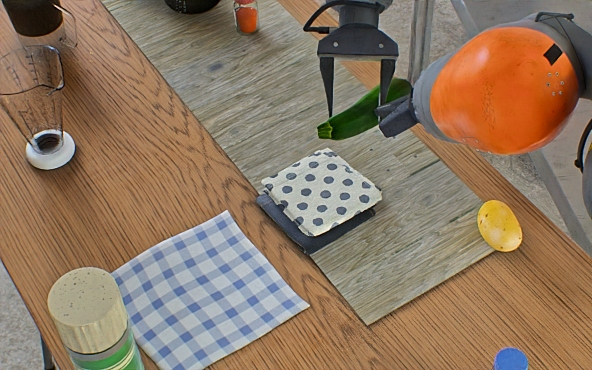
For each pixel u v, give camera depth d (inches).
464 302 52.02
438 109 39.23
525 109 35.17
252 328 51.39
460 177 57.97
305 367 49.75
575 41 37.61
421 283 52.80
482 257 53.80
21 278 54.27
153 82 64.67
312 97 62.91
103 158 60.20
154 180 58.80
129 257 54.95
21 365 82.05
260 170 58.82
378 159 59.04
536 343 50.15
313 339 50.85
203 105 62.82
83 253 55.28
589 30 69.97
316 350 50.40
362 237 55.08
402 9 111.67
